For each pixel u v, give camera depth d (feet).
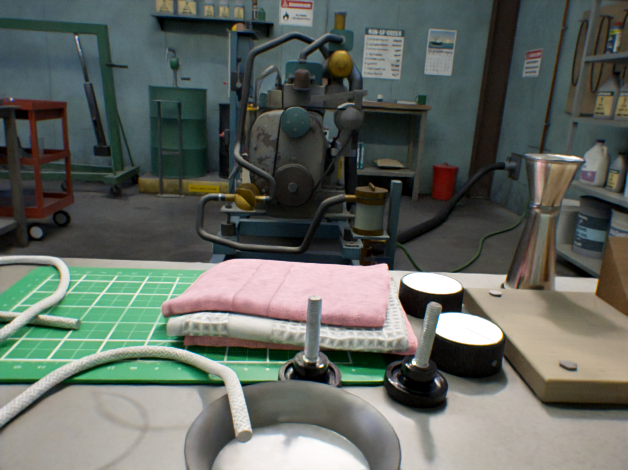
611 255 1.296
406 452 0.790
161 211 14.499
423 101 16.974
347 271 1.298
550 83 15.078
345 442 0.789
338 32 7.321
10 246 10.794
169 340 1.072
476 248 12.683
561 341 1.079
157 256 10.713
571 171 1.328
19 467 0.714
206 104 17.200
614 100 10.399
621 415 0.919
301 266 1.317
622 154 10.092
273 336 1.018
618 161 10.139
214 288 1.151
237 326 1.025
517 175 16.945
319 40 7.005
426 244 12.774
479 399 0.942
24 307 1.184
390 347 1.007
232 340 1.054
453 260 11.622
